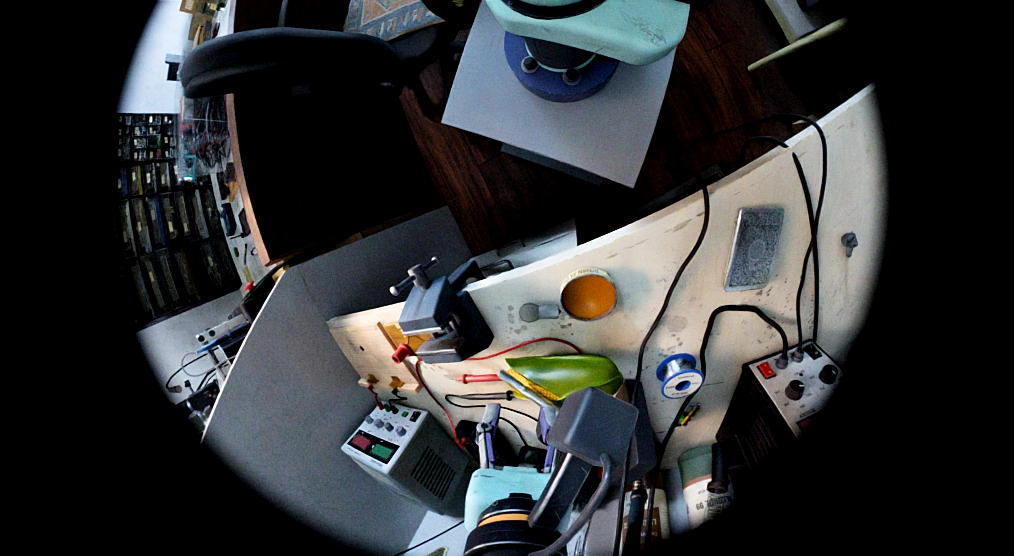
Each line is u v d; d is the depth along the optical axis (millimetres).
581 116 328
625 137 314
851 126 101
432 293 236
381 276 621
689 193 796
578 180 930
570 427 53
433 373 329
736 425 148
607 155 326
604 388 187
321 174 587
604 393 62
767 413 105
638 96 298
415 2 541
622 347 229
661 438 226
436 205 1145
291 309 360
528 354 267
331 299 455
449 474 295
